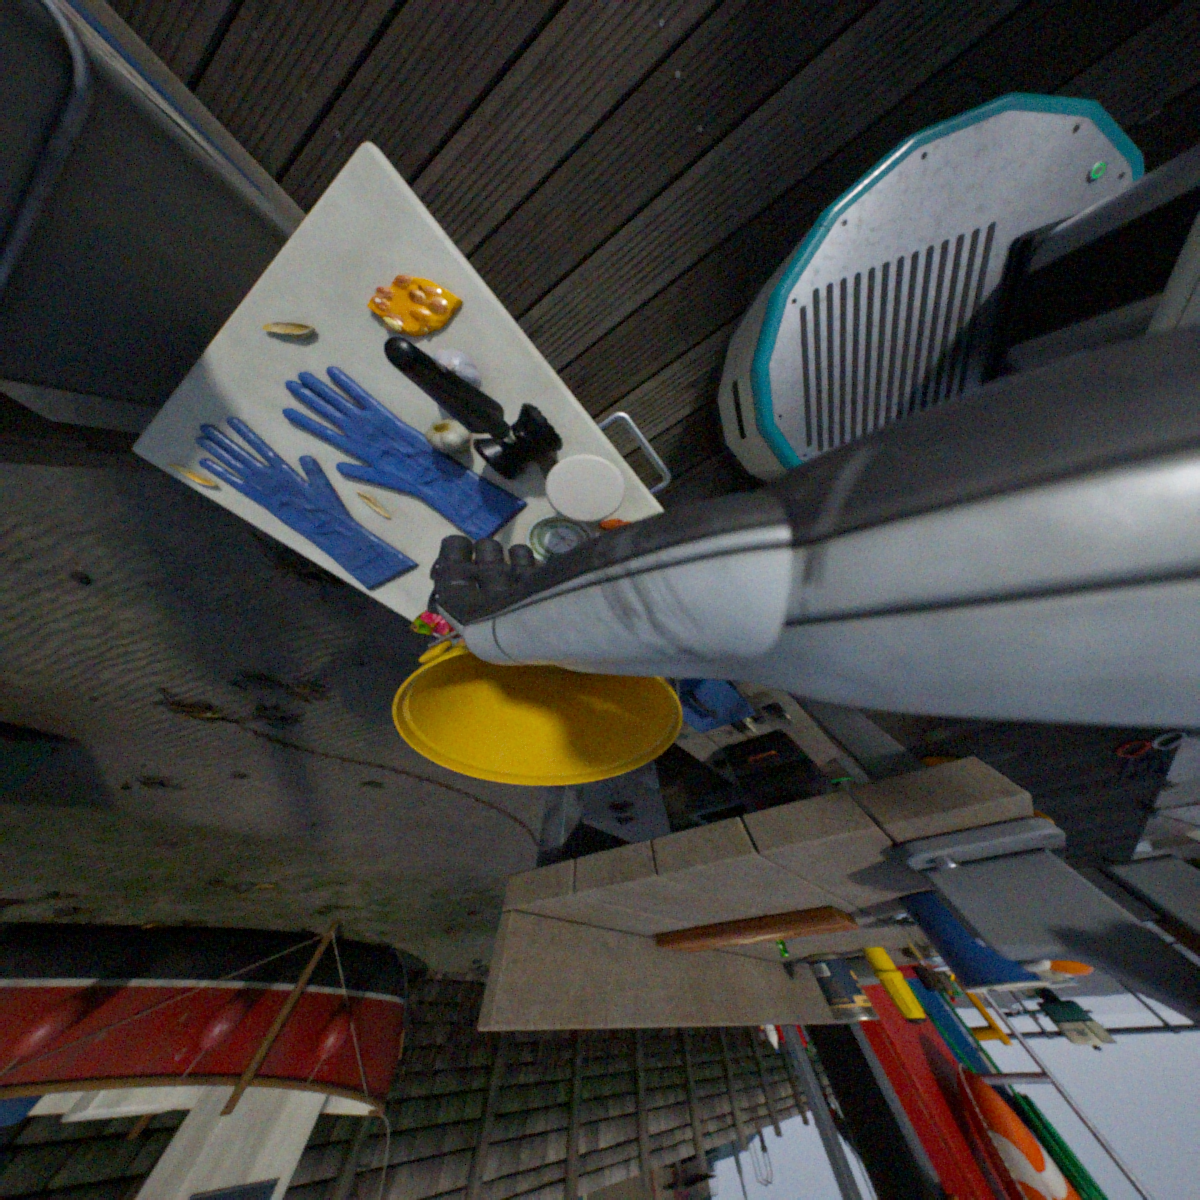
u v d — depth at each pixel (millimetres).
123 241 263
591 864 354
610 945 417
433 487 363
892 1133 1056
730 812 2170
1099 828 2505
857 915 439
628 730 347
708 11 460
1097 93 511
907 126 523
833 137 527
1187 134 538
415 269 266
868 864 307
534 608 52
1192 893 205
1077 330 426
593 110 504
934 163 396
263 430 329
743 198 562
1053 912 224
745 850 287
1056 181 408
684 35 470
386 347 116
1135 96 514
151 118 225
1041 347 462
